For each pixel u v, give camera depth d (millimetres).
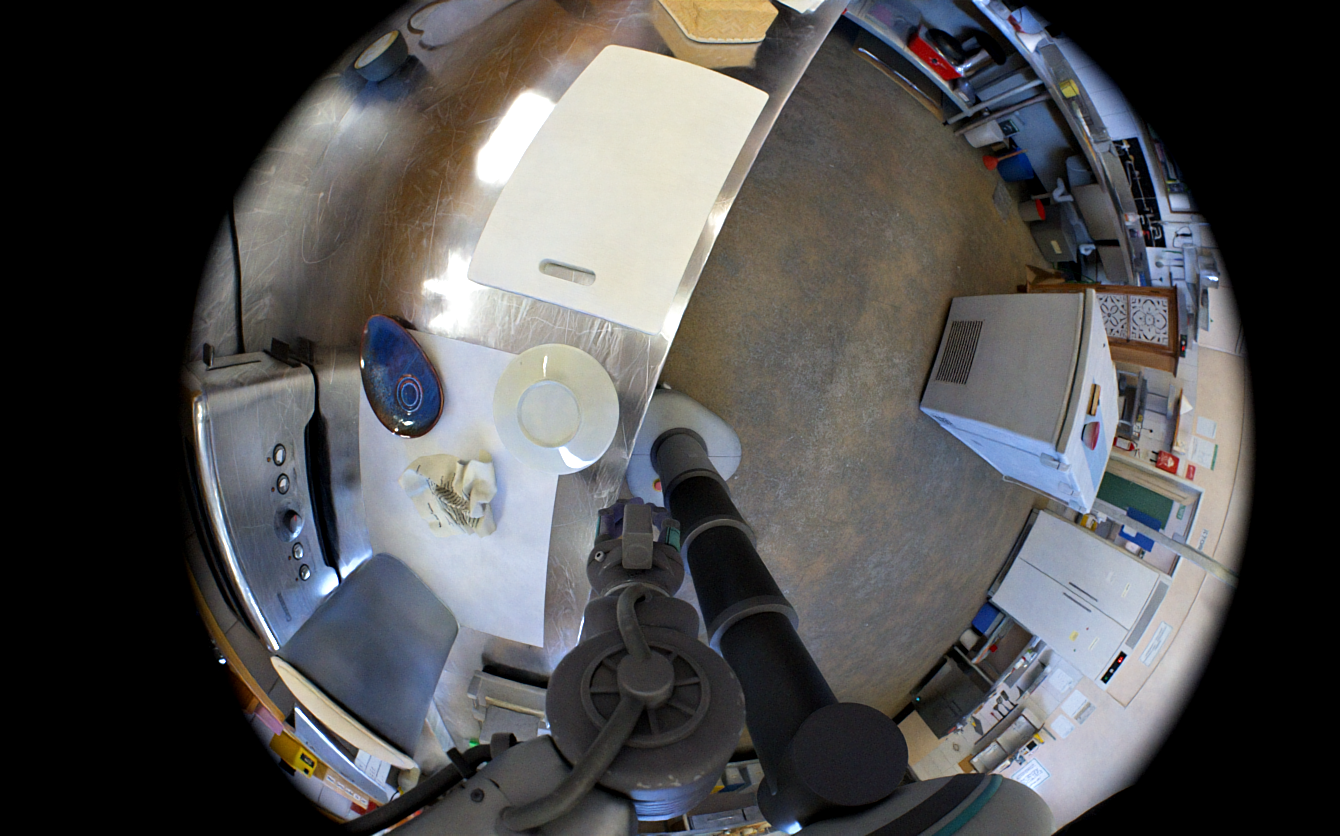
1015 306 966
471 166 192
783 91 234
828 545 1630
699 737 59
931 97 952
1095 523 3013
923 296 1347
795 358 1285
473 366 263
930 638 2505
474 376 266
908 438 1564
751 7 130
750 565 395
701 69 195
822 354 1308
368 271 188
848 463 1502
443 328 242
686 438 942
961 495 1864
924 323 1391
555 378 273
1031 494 2321
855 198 1124
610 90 187
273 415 124
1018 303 949
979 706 2073
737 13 139
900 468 1608
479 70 132
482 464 271
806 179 1058
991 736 1848
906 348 1404
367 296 197
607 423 307
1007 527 2305
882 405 1458
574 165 213
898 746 135
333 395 210
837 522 1596
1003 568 2546
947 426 1484
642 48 179
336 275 169
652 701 63
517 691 361
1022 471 1428
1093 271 1291
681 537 510
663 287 273
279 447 139
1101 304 870
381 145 127
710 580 386
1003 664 2305
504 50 128
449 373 257
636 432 324
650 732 57
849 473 1521
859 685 2392
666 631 97
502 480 302
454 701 376
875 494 1611
